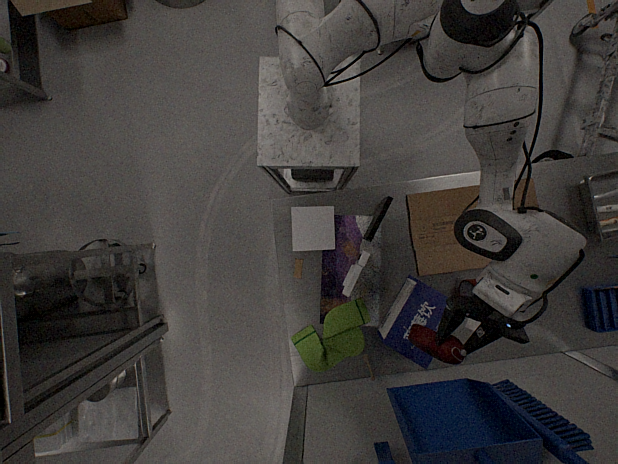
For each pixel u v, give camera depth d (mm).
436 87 1591
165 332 1527
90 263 1585
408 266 762
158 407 1545
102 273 1457
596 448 459
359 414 616
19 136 1622
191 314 1563
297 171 1333
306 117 766
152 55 1628
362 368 753
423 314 683
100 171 1605
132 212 1592
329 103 824
